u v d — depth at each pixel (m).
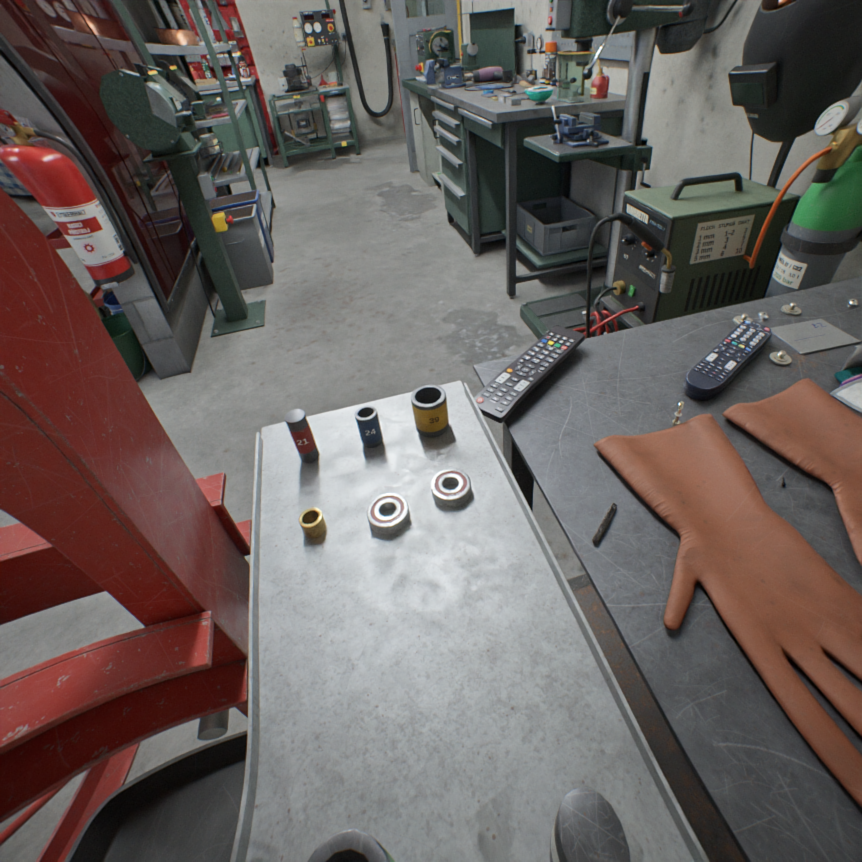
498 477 0.482
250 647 0.355
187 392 2.126
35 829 1.036
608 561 0.446
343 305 2.624
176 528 0.345
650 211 1.324
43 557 0.415
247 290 2.878
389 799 0.288
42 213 4.715
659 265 1.347
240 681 0.383
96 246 1.664
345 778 0.298
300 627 0.380
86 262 1.693
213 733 0.370
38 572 0.424
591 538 0.466
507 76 2.682
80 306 0.282
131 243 1.852
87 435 0.260
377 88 5.698
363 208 3.873
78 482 0.258
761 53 1.153
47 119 1.577
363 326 2.437
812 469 0.489
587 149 1.679
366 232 3.450
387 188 4.243
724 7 1.604
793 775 0.320
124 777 1.042
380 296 2.673
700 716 0.341
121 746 0.358
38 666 0.334
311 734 0.319
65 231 1.622
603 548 0.457
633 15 1.513
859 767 0.318
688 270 1.364
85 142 1.629
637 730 0.292
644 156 1.802
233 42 4.961
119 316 2.274
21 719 0.314
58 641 1.285
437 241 3.212
